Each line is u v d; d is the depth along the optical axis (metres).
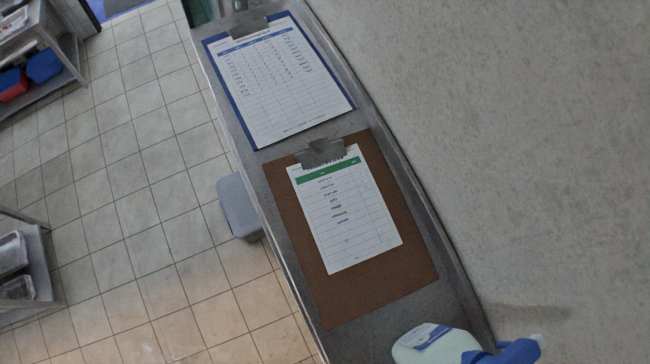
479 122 0.369
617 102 0.187
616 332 0.238
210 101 2.473
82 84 2.451
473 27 0.310
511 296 0.417
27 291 1.725
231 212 1.753
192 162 2.323
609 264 0.238
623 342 0.230
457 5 0.315
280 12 0.734
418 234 0.579
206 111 2.447
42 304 1.707
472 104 0.368
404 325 0.534
